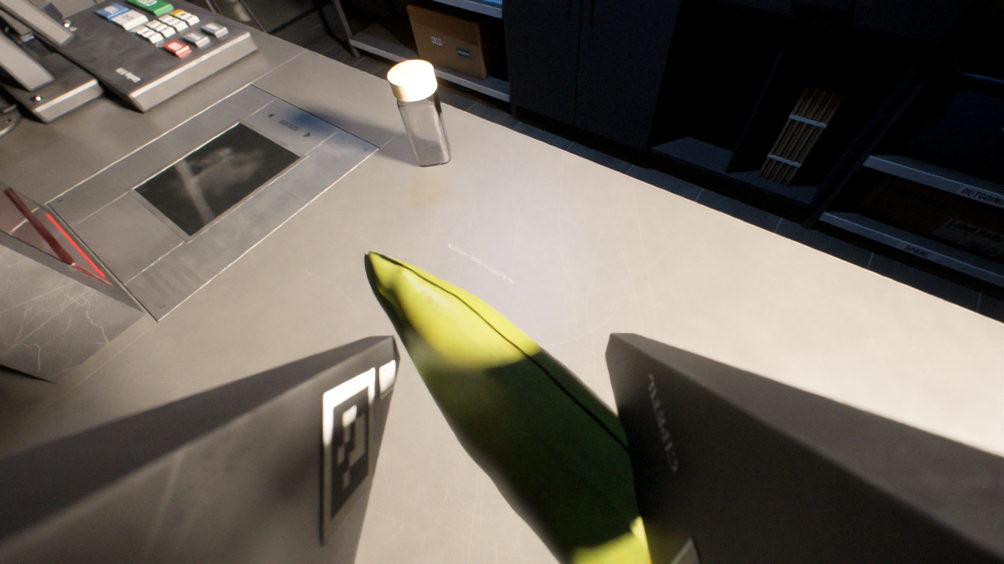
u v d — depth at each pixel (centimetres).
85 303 37.1
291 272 43.3
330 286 41.8
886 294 36.2
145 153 57.5
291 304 40.9
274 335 39.1
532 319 37.7
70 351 37.9
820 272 38.0
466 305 10.6
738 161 158.9
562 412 9.4
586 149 187.8
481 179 48.8
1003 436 29.3
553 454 9.0
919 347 33.4
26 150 60.4
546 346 36.1
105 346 40.0
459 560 27.9
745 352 34.3
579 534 8.7
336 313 39.9
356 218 46.9
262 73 67.4
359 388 8.2
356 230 45.9
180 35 70.3
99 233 49.1
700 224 42.3
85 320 37.7
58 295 35.3
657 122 160.7
